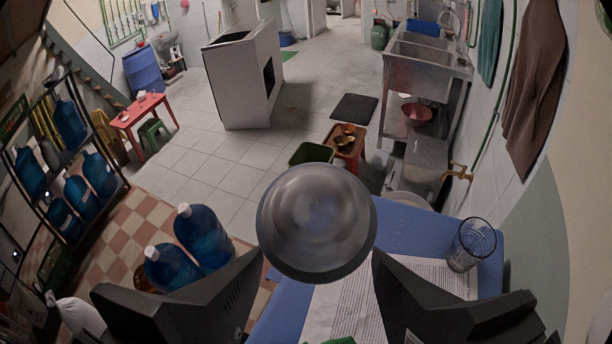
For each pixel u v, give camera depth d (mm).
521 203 483
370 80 3012
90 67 2065
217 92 2154
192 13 3232
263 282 1361
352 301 412
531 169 454
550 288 229
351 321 385
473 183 990
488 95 914
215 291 75
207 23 3298
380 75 3118
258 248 116
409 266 445
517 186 530
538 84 373
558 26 197
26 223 1392
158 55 3590
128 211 1799
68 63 1949
